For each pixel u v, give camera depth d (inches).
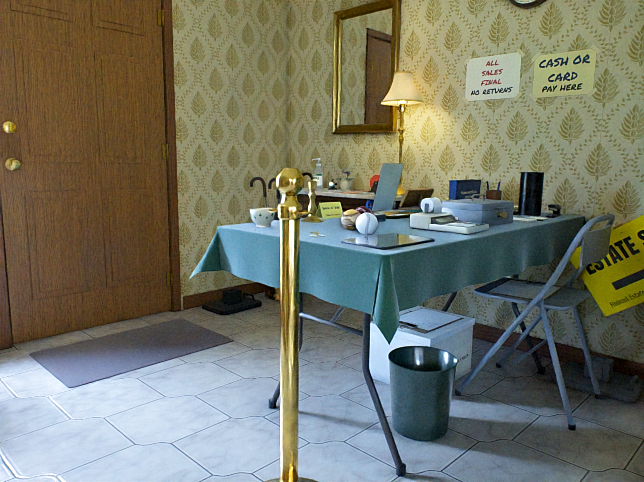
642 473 64.85
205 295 136.62
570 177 97.01
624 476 64.18
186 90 126.27
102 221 115.19
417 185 120.96
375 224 65.35
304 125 145.24
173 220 127.21
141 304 124.27
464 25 108.75
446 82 113.02
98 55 110.31
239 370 94.87
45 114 104.14
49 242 107.48
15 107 100.43
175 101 124.52
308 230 69.64
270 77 144.35
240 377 91.83
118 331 115.32
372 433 73.52
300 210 50.62
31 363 96.78
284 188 49.60
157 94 121.03
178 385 88.24
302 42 142.50
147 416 77.48
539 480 63.13
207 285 137.27
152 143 121.54
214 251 72.58
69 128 107.71
